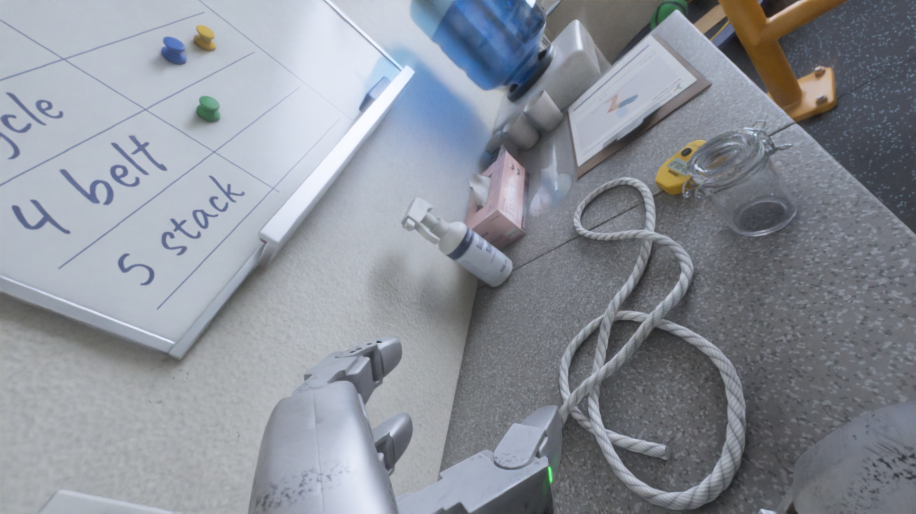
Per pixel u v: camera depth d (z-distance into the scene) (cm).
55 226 31.8
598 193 52.2
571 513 29.8
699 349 28.3
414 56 94.7
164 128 41.9
